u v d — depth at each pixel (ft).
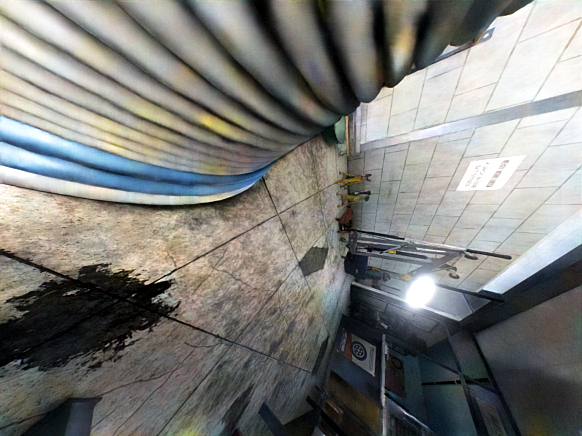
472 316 7.909
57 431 0.731
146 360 1.116
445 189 4.760
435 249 5.179
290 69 0.253
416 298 18.016
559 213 3.818
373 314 13.133
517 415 5.657
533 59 2.750
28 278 0.688
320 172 3.598
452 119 3.732
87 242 0.816
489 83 3.142
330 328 7.567
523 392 5.577
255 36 0.192
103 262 0.874
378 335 9.233
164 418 1.281
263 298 2.284
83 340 0.848
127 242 0.948
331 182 4.456
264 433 2.905
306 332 4.313
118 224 0.905
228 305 1.717
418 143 4.374
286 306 2.991
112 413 0.994
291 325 3.328
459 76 3.277
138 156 0.452
